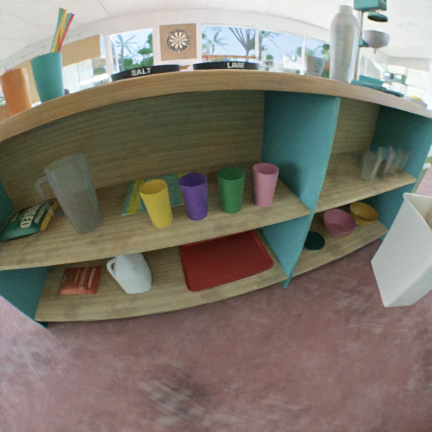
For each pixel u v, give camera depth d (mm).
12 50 1429
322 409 414
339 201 654
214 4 2481
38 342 487
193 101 676
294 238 744
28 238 448
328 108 439
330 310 785
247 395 496
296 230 720
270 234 973
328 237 1052
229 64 322
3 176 490
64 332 587
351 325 704
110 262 634
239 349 661
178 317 772
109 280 786
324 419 377
